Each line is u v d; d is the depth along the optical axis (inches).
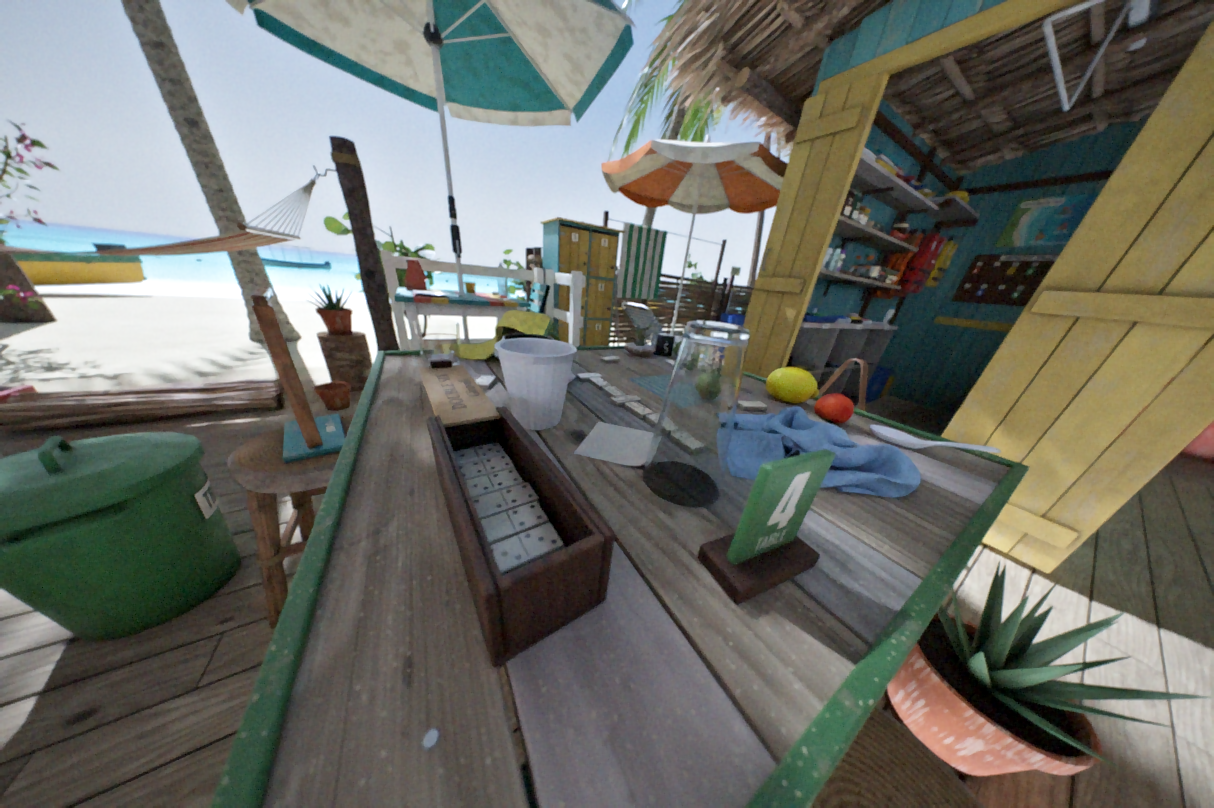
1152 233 37.29
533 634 6.55
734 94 73.41
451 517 8.94
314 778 4.81
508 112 96.22
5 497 22.78
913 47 52.81
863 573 9.55
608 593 8.11
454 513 7.40
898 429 21.53
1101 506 42.75
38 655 27.90
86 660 27.91
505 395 20.20
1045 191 98.93
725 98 75.04
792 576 8.96
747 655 7.05
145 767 22.63
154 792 21.67
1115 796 26.24
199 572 32.31
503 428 12.59
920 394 131.42
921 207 95.53
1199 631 42.08
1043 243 100.59
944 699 24.53
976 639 26.25
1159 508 71.56
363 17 71.06
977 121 91.08
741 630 7.56
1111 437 41.40
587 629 7.23
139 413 61.70
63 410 56.97
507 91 89.58
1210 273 34.83
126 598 28.36
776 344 79.39
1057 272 43.26
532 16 67.50
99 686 26.41
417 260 87.36
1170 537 61.47
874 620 8.15
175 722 24.87
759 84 66.54
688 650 7.02
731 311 197.58
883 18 55.45
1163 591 48.12
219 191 105.64
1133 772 27.79
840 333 105.80
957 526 12.17
